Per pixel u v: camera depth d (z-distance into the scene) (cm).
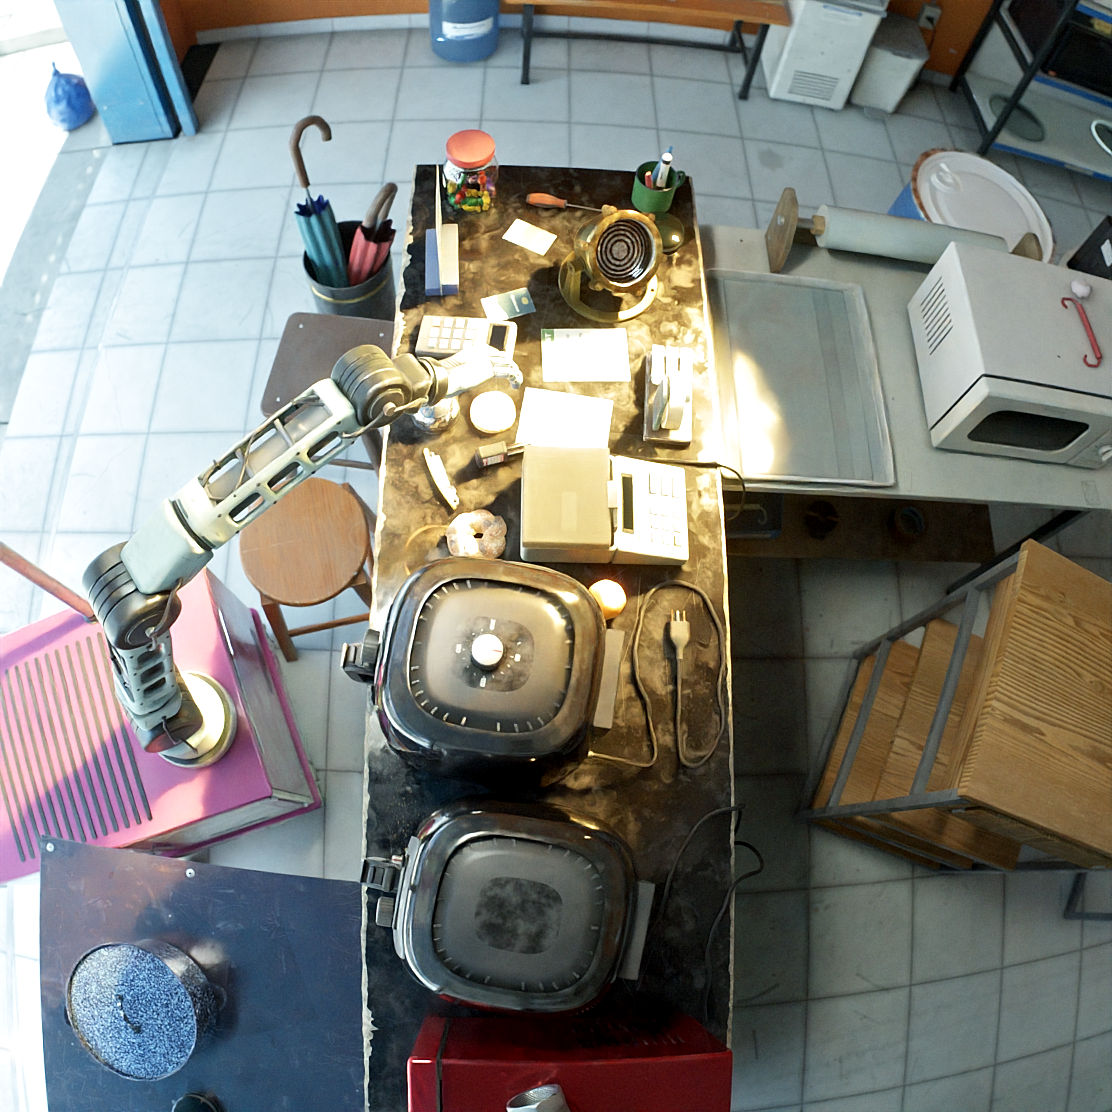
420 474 144.5
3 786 157.6
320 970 141.5
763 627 242.9
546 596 107.6
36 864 153.7
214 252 269.9
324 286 214.7
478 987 91.7
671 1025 112.2
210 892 144.1
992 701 139.0
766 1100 203.4
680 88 304.0
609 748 133.4
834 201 291.3
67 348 256.8
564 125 293.6
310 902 145.1
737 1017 210.7
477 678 103.0
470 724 102.4
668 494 140.3
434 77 298.8
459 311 154.1
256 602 236.5
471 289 155.7
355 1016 139.4
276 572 193.3
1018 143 296.2
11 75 300.3
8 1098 185.4
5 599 231.2
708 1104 92.3
